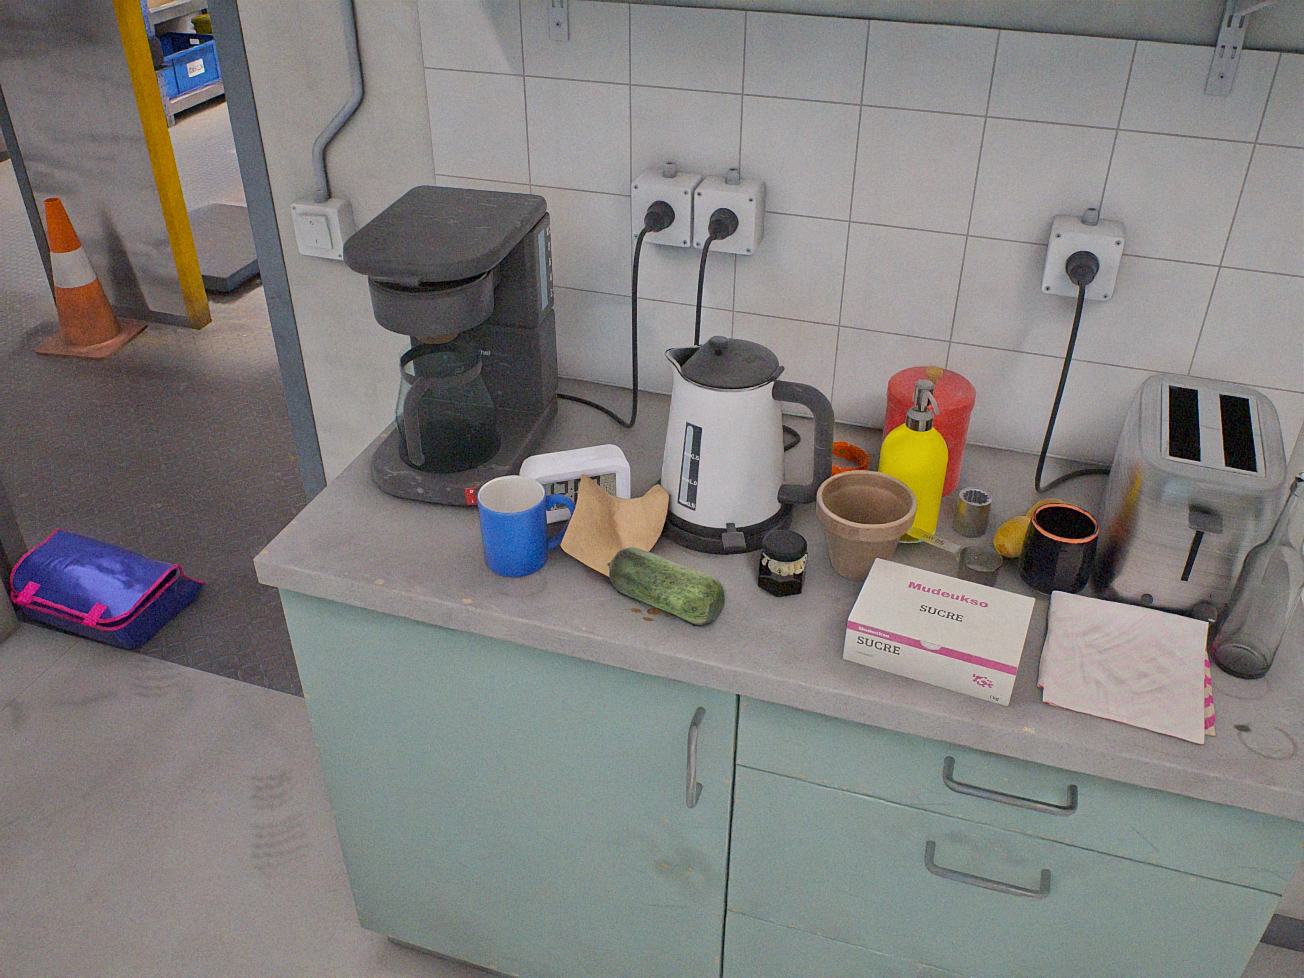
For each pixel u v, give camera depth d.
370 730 1.503
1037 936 1.306
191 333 3.865
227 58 1.621
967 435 1.560
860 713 1.165
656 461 1.525
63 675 2.455
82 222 3.803
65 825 2.113
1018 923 1.304
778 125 1.413
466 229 1.346
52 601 2.500
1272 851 1.129
